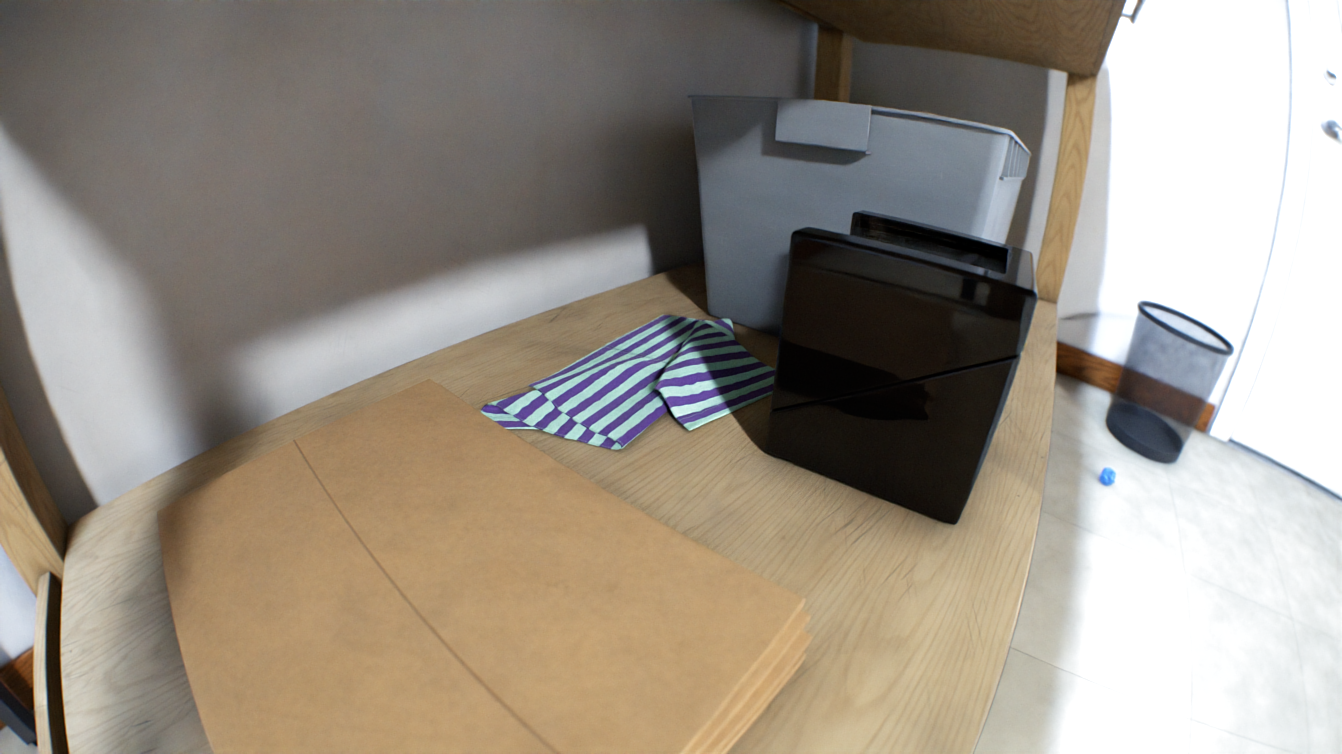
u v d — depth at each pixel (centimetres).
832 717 24.2
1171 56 65.5
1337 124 33.9
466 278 67.5
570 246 80.5
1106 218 94.8
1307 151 46.2
